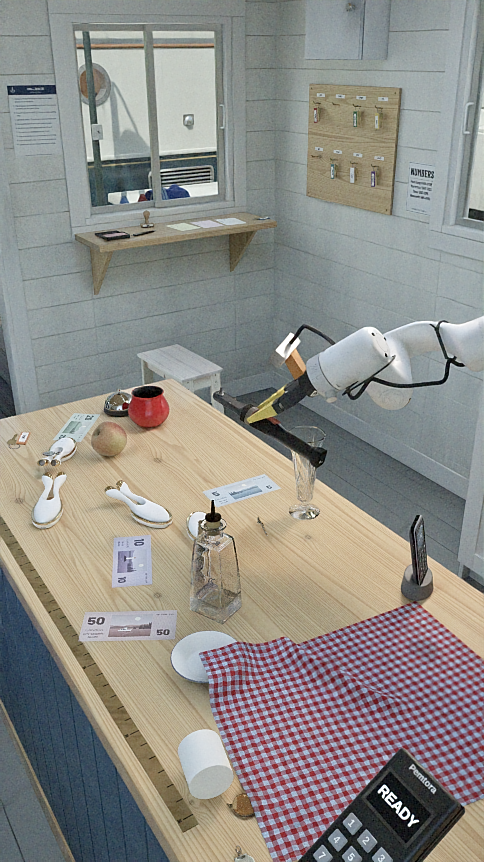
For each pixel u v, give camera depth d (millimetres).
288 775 976
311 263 3852
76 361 3732
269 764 991
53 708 1502
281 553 1408
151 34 3361
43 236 3413
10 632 1731
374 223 3388
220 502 1567
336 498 1578
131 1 3224
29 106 3173
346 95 3311
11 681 1918
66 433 1857
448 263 3079
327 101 3424
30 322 3532
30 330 3547
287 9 3527
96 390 3852
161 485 1632
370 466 3598
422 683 1115
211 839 899
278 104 3759
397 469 3569
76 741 1385
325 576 1345
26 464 1721
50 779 1770
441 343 1300
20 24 3043
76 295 3603
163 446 1793
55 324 3601
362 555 1400
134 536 1460
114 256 3631
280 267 4094
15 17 3024
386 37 3042
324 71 3418
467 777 971
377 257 3426
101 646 1192
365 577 1341
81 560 1394
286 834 902
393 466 3595
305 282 3936
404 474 3527
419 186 3099
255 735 1033
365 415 3786
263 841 896
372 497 3349
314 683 1114
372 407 3723
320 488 1615
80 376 3774
